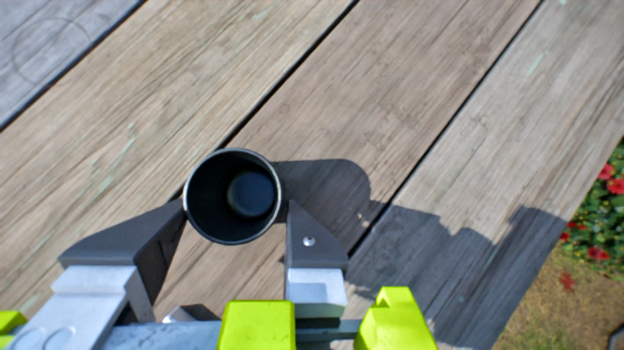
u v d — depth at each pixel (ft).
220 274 0.609
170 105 0.652
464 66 0.731
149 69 0.661
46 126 0.623
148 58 0.664
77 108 0.634
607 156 0.728
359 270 0.634
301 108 0.678
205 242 0.616
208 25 0.688
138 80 0.655
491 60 0.740
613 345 3.213
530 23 0.769
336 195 0.655
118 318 0.267
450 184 0.682
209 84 0.667
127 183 0.620
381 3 0.737
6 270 0.576
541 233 0.683
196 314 0.593
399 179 0.673
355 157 0.671
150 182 0.624
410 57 0.722
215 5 0.698
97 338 0.225
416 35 0.732
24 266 0.580
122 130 0.635
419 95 0.708
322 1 0.724
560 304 3.294
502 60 0.745
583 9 0.788
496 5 0.766
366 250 0.642
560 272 3.366
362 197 0.659
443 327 0.632
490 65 0.739
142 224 0.342
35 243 0.587
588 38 0.775
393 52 0.720
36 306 0.571
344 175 0.663
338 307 0.280
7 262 0.578
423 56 0.725
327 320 0.296
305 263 0.305
